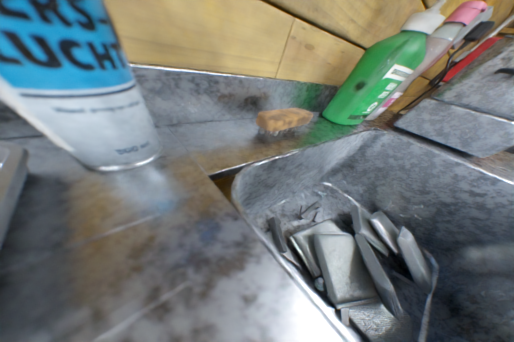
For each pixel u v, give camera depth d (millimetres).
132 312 56
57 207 81
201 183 113
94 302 57
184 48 140
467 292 246
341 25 211
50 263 63
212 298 64
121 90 77
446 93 274
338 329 65
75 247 69
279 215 346
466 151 284
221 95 177
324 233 273
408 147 304
